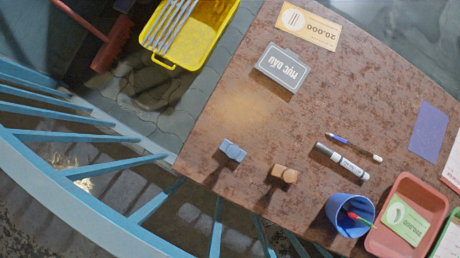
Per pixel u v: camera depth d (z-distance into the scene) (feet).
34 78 3.608
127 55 4.663
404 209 1.987
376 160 2.026
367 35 2.077
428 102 2.050
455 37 4.698
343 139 2.013
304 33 2.075
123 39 4.540
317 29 2.077
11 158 1.145
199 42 4.659
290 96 2.051
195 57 4.646
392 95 2.052
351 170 1.977
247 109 2.046
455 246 1.957
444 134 2.036
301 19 2.081
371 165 2.025
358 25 4.694
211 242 1.678
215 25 4.674
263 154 2.030
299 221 2.005
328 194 2.014
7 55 3.059
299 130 2.038
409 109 2.047
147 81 4.639
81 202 1.137
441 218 1.901
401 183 2.003
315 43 2.071
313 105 2.048
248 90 2.053
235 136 2.036
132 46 4.671
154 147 4.192
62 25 3.901
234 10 4.321
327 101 2.049
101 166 1.907
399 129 2.038
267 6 2.086
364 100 2.050
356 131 2.038
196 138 2.036
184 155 2.030
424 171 2.020
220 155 2.030
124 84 4.637
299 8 2.085
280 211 2.009
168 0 4.014
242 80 2.056
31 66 3.673
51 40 3.833
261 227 2.740
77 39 4.485
